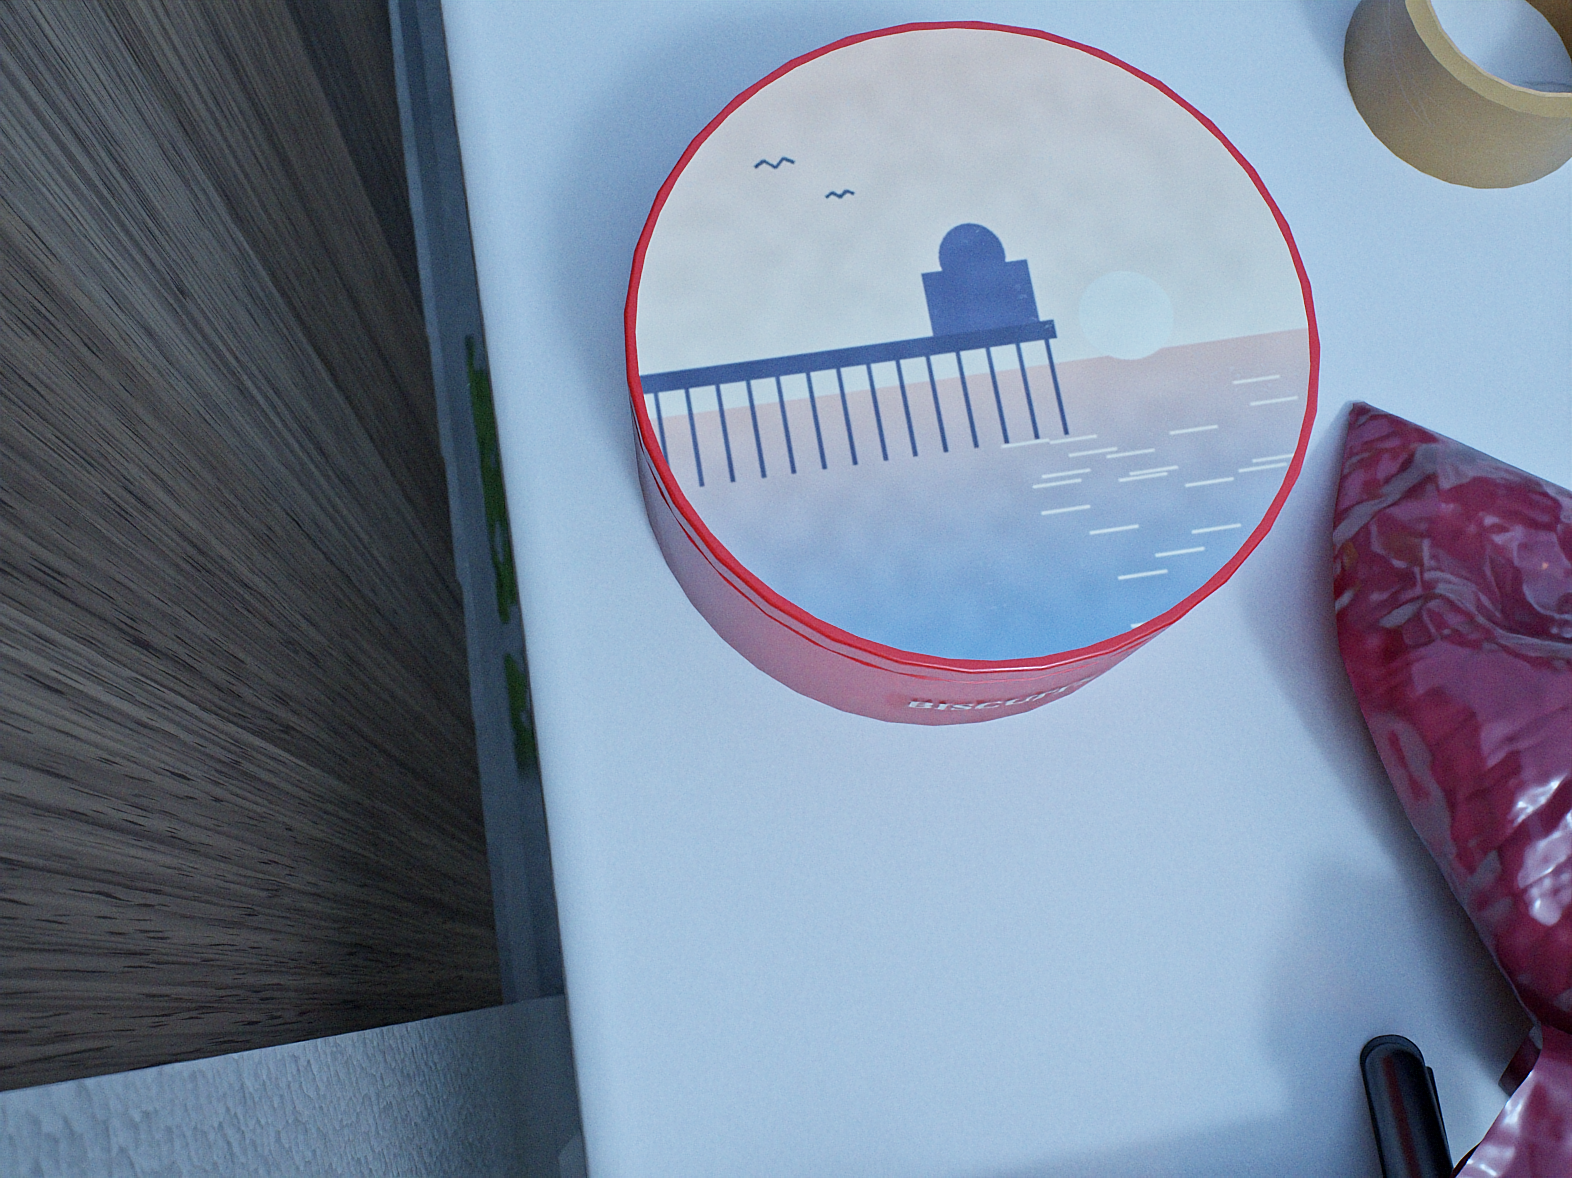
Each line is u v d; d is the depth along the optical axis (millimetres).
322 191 785
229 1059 321
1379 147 554
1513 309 541
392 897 694
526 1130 795
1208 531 414
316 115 797
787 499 410
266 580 544
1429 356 535
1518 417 531
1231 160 441
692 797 485
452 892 872
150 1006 373
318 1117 386
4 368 338
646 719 490
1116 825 490
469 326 1309
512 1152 731
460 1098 604
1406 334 536
